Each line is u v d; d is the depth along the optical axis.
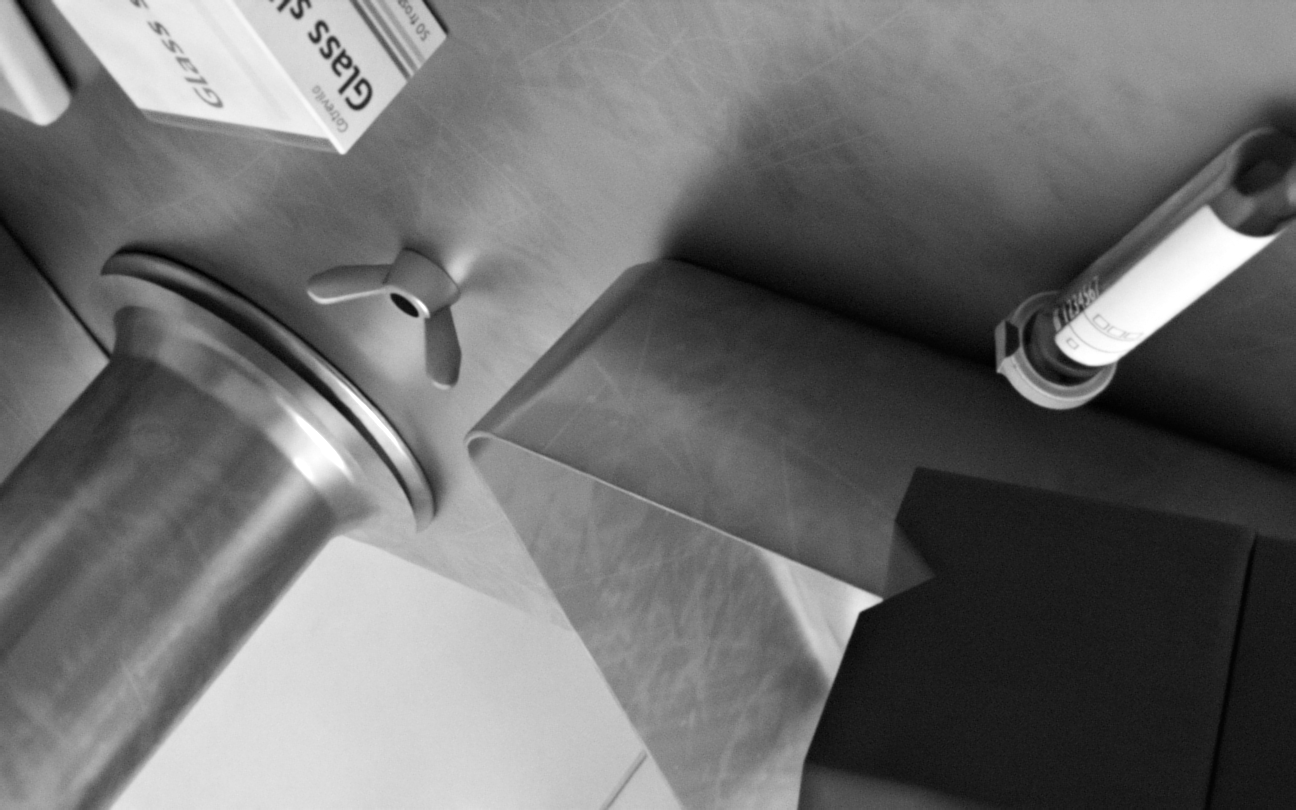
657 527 0.518
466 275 0.540
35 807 0.610
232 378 0.638
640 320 0.459
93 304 0.681
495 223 0.510
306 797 0.872
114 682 0.619
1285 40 0.325
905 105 0.389
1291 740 0.064
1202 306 0.383
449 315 0.548
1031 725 0.064
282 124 0.453
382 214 0.541
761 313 0.452
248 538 0.638
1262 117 0.340
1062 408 0.398
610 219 0.478
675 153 0.444
